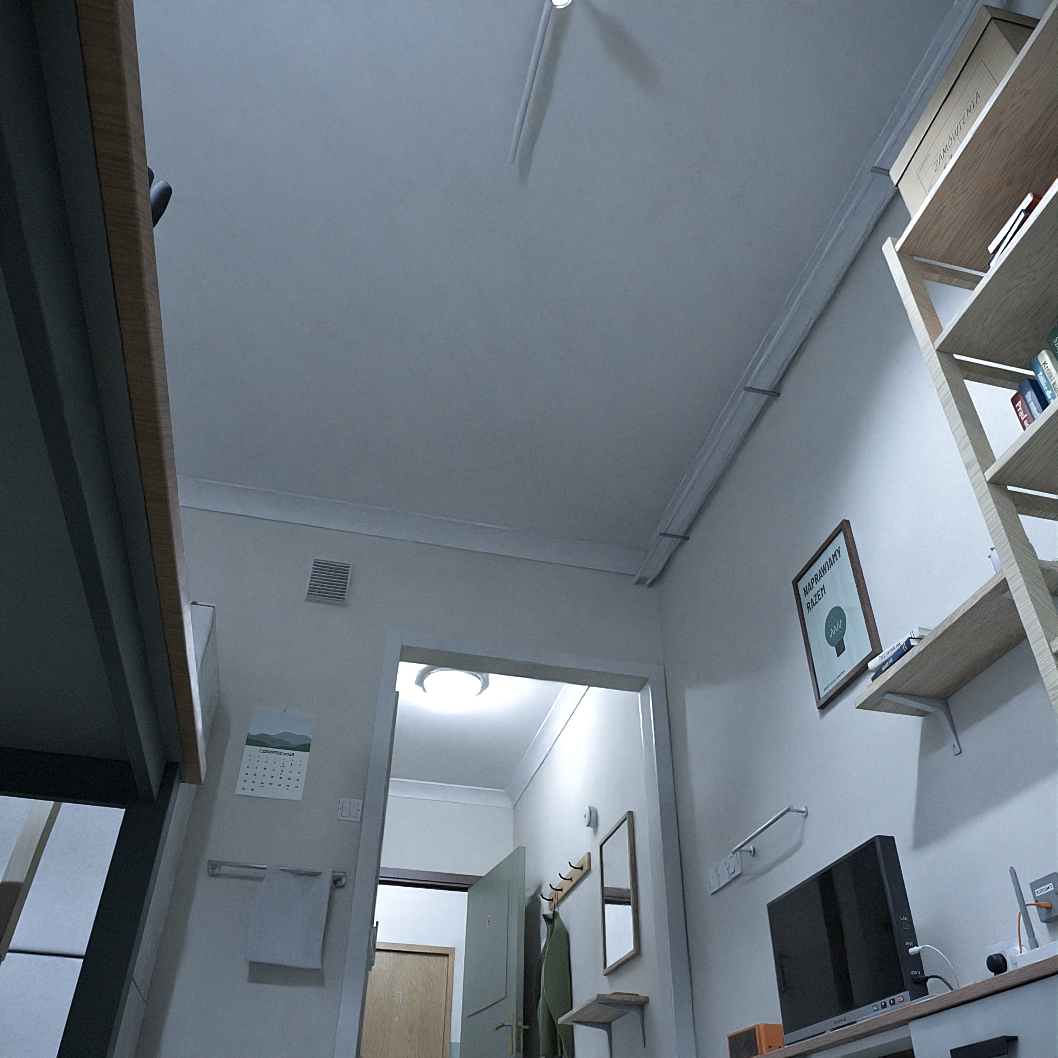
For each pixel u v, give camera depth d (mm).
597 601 4217
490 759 6310
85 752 1366
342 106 2657
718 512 3744
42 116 564
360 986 3014
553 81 2590
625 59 2537
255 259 3085
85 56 547
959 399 1690
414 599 3991
